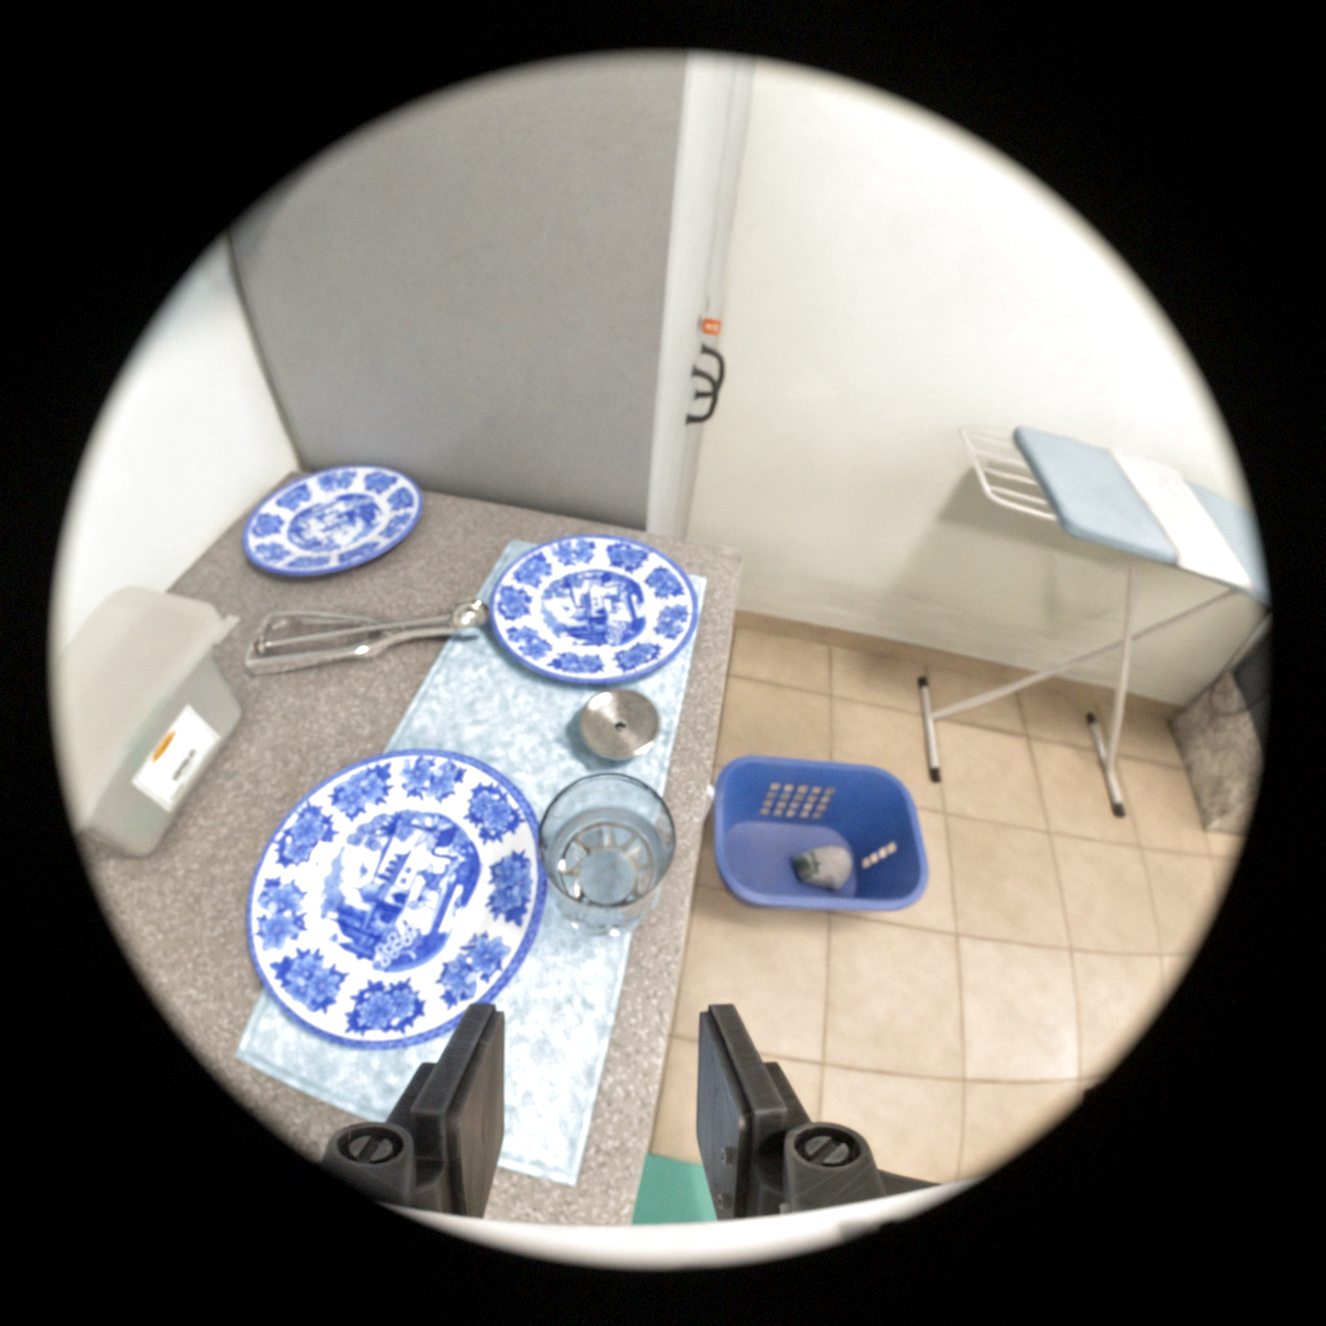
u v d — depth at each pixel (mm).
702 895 1248
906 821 1159
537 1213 253
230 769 407
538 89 339
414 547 594
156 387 447
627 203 402
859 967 1166
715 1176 82
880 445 1247
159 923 323
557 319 488
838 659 1757
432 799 398
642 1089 303
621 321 479
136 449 446
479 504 653
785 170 870
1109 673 1625
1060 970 1170
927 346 1056
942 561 1456
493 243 442
